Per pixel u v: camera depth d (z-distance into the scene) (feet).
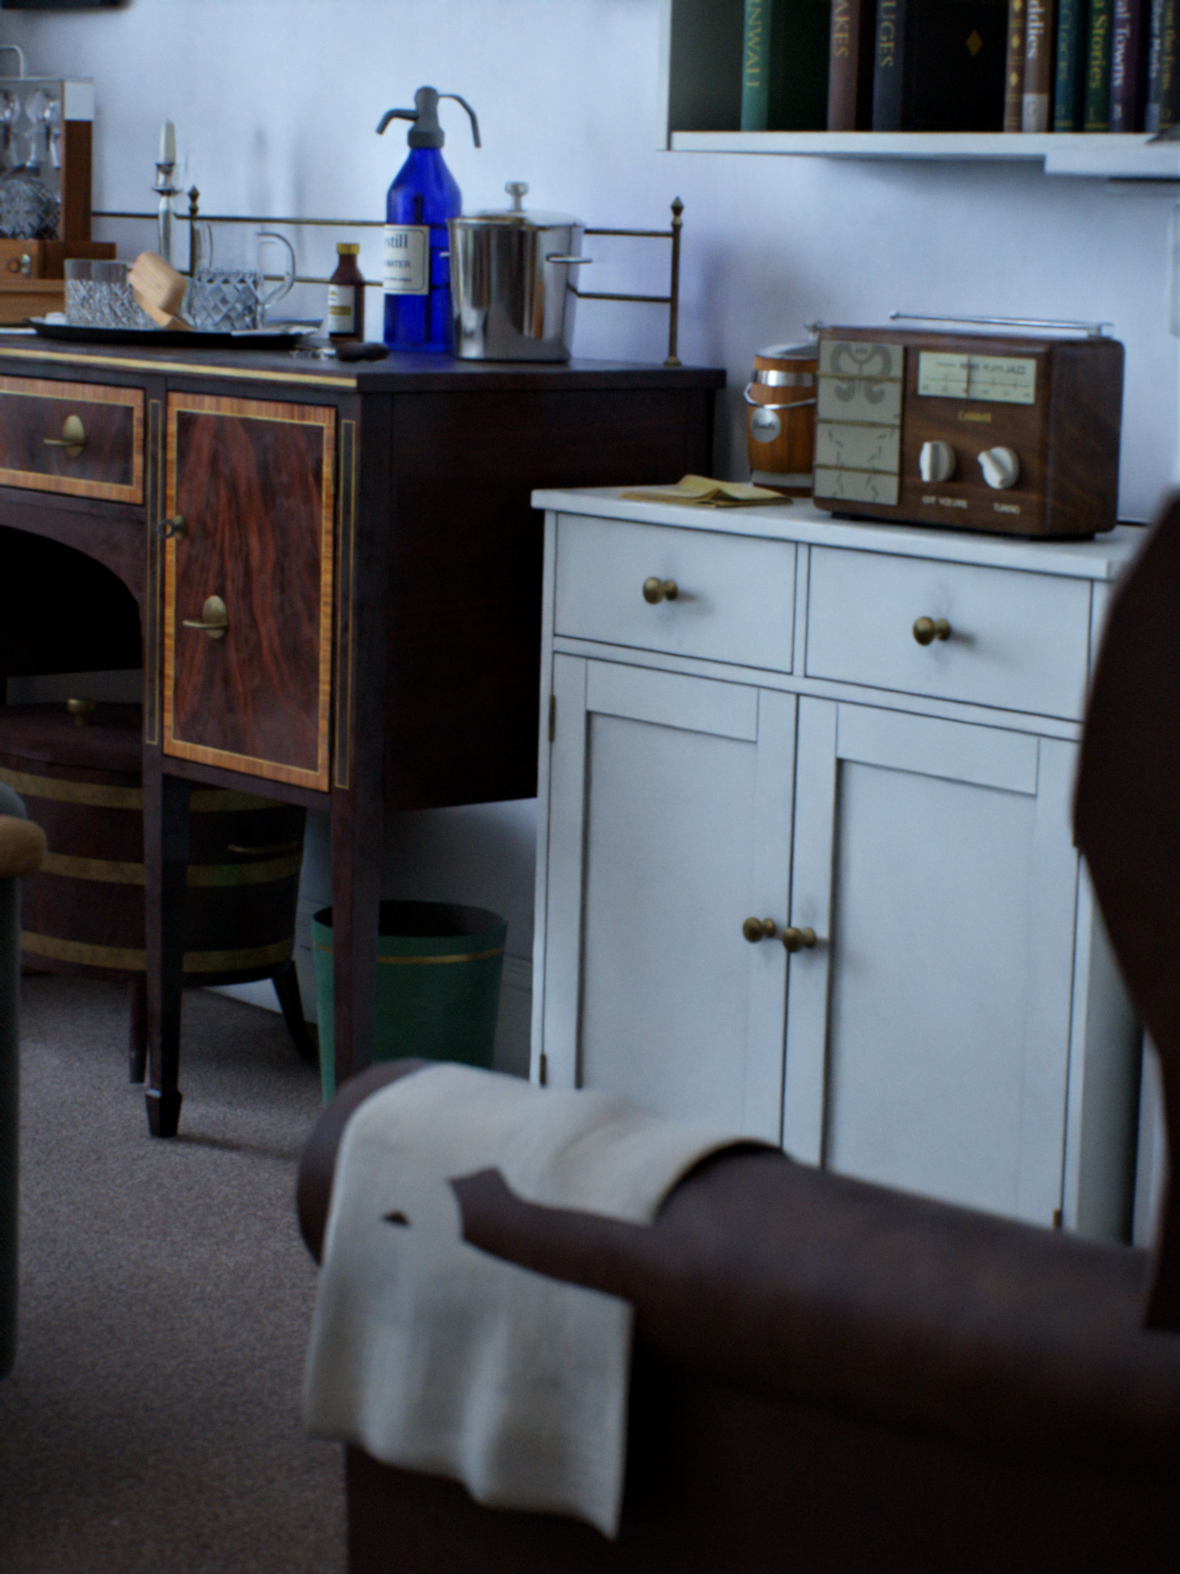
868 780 11.724
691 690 12.309
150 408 13.847
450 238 13.838
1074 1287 4.939
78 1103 14.760
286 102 16.055
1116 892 4.739
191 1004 16.629
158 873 14.071
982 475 11.387
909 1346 5.073
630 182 14.350
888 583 11.553
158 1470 10.531
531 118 14.782
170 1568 9.780
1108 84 11.565
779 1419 5.340
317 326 15.471
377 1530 6.099
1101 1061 11.116
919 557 11.448
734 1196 5.403
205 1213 13.214
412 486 13.026
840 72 12.333
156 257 14.622
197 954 14.970
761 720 12.055
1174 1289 4.776
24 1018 16.251
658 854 12.539
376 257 15.643
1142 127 11.508
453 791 13.332
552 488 13.438
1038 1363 4.915
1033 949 11.195
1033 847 11.194
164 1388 11.259
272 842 15.026
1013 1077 11.333
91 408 14.165
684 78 12.942
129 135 17.020
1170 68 11.351
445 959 13.822
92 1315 11.972
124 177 17.079
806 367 12.726
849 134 12.249
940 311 13.118
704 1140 5.540
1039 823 11.136
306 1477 10.509
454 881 15.560
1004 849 11.288
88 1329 11.823
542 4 14.675
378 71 15.532
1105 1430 4.839
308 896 16.388
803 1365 5.230
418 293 14.402
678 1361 5.457
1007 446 11.296
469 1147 5.786
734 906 12.262
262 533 13.351
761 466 12.861
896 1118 11.745
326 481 13.022
